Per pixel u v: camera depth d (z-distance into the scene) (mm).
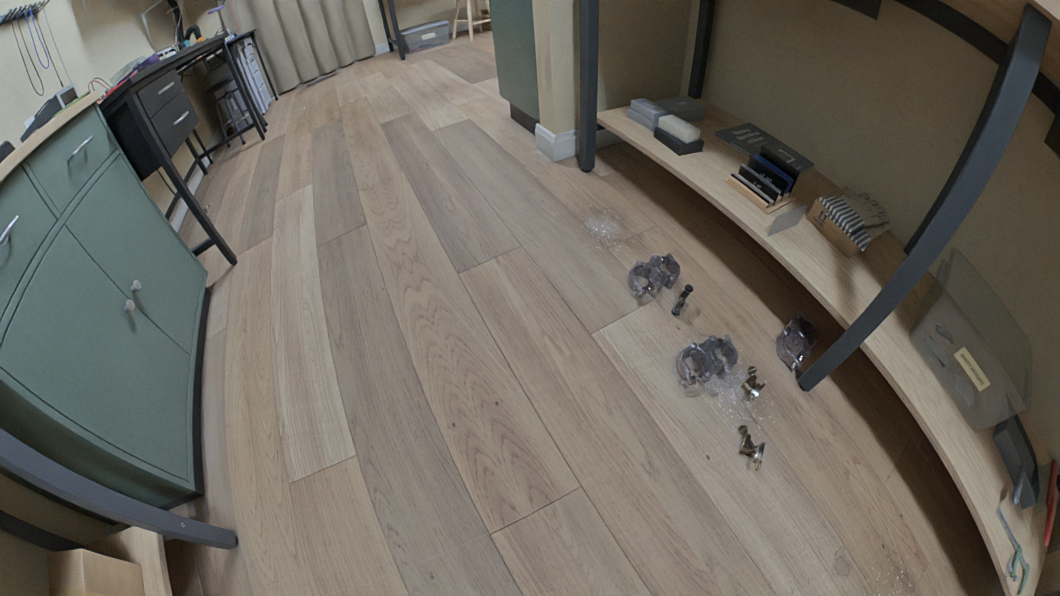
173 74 718
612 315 840
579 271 926
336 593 494
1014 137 230
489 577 526
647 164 1213
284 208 1255
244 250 1125
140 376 498
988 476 272
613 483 617
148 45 994
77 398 287
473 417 715
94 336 376
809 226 710
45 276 249
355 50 2629
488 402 733
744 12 804
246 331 888
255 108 1768
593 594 497
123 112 509
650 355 770
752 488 572
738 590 458
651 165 1208
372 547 557
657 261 872
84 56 465
